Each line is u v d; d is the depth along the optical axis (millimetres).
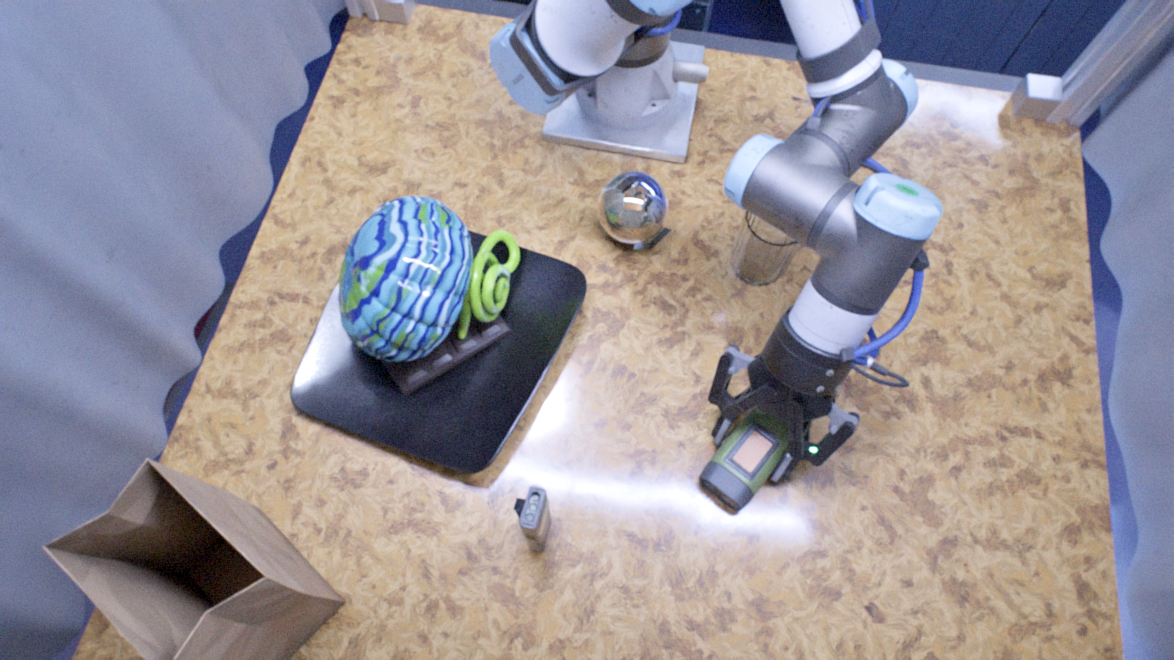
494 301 799
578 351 802
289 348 802
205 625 517
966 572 713
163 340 730
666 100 889
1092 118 1829
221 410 775
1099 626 695
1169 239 765
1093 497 742
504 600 702
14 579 618
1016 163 900
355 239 724
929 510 736
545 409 776
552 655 683
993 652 686
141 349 718
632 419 772
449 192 882
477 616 696
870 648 687
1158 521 706
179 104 701
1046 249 853
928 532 728
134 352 713
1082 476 750
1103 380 1561
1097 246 1688
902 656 684
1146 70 854
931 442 764
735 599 703
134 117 671
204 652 528
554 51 676
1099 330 1606
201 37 741
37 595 641
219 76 776
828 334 612
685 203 877
